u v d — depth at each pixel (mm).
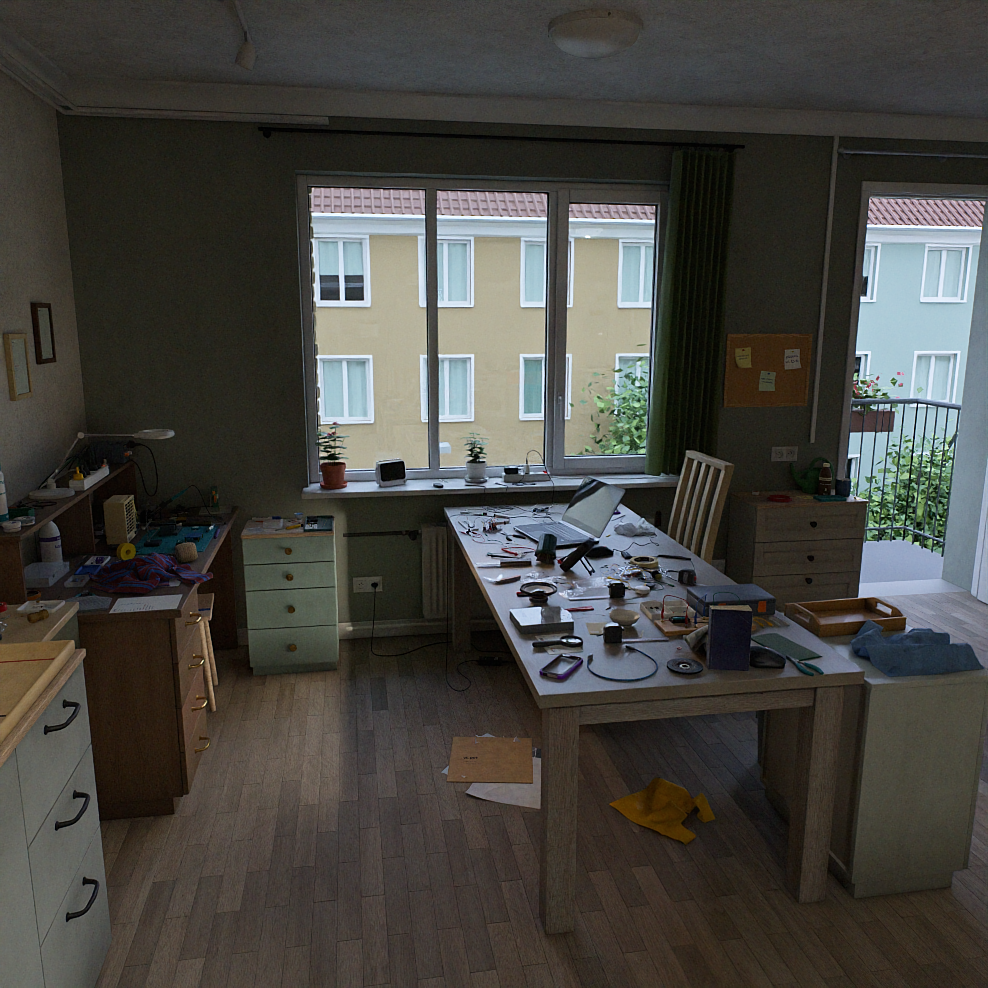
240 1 2839
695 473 4224
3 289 3186
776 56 3433
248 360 4204
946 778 2498
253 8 2904
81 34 3178
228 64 3557
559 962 2291
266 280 4142
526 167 4241
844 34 3162
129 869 2671
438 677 4087
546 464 4703
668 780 3187
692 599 2842
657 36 3189
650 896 2551
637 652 2479
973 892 2571
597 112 4203
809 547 4560
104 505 3533
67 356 3889
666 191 4508
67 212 3934
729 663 2351
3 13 2957
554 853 2342
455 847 2784
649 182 4427
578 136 4253
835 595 4648
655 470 4596
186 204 4013
